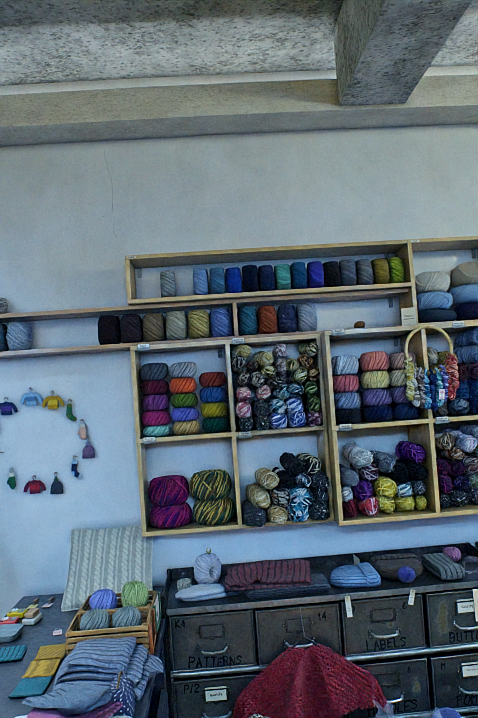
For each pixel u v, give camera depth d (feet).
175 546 9.186
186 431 8.741
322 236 9.556
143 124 8.661
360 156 9.657
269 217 9.533
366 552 9.278
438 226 9.655
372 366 8.604
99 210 9.412
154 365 8.785
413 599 7.986
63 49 8.606
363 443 9.407
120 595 7.686
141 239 9.418
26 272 9.306
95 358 9.285
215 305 9.030
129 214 9.431
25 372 9.223
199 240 9.460
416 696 7.918
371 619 7.950
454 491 8.661
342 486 8.706
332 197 9.598
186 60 9.146
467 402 8.650
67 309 9.305
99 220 9.404
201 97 8.546
